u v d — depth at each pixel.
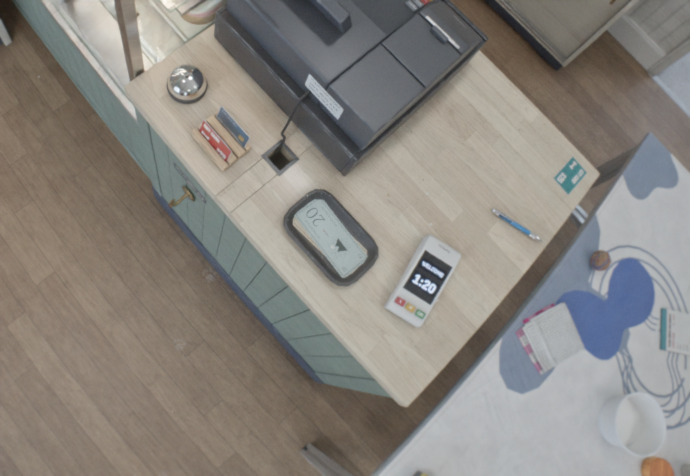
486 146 1.242
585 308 1.294
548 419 1.167
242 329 1.862
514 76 2.438
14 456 1.578
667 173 1.491
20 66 2.166
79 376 1.722
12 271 1.836
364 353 1.023
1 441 1.592
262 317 1.773
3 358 1.708
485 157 1.230
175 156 1.292
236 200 1.122
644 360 1.248
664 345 1.262
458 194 1.185
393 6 1.147
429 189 1.182
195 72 1.179
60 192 1.980
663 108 2.482
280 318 1.549
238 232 1.255
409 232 1.136
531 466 1.117
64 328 1.782
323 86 1.044
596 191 2.247
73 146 2.059
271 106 1.218
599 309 1.296
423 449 1.116
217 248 1.640
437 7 1.161
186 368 1.782
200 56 1.248
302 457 1.698
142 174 2.050
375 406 1.796
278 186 1.145
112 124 1.912
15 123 2.065
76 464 1.598
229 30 1.172
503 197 1.194
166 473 1.625
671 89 2.539
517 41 2.522
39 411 1.653
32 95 2.122
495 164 1.225
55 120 2.092
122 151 2.077
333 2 1.020
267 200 1.130
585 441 1.151
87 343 1.773
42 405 1.663
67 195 1.979
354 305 1.061
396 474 1.088
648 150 1.516
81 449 1.621
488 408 1.168
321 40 1.062
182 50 1.248
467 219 1.163
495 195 1.194
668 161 1.509
